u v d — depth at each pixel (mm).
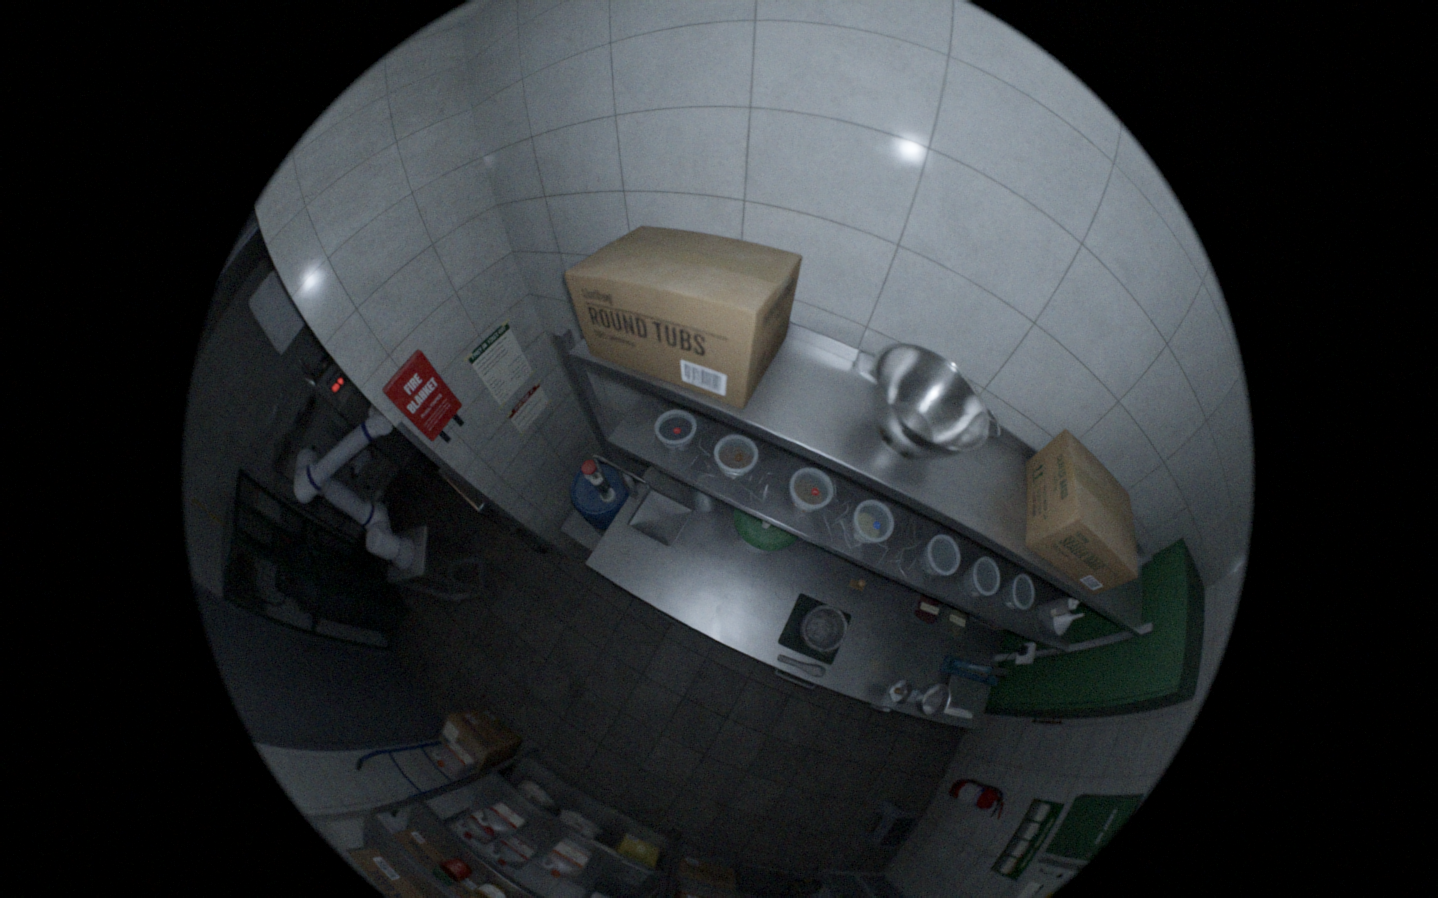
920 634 1111
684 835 1228
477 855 352
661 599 1193
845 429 570
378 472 2180
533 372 1244
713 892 692
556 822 862
